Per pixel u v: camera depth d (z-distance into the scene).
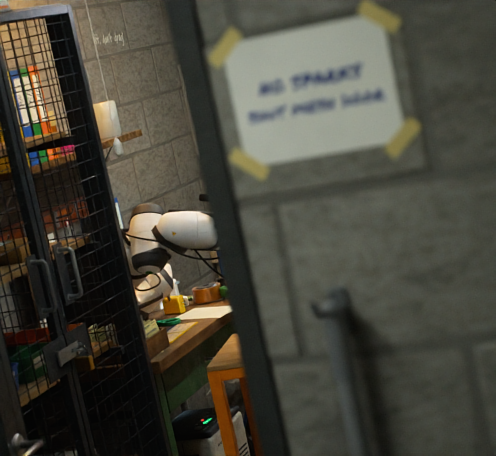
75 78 4.088
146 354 4.200
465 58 1.589
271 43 1.660
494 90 1.585
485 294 1.637
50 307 3.725
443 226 1.637
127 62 5.665
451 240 1.637
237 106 1.691
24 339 4.246
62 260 3.812
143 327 4.206
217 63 1.688
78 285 3.794
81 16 5.350
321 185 1.677
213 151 1.711
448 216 1.633
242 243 1.723
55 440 4.739
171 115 5.990
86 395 4.502
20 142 3.698
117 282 4.168
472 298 1.643
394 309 1.678
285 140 1.679
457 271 1.643
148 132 5.758
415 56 1.609
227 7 1.673
